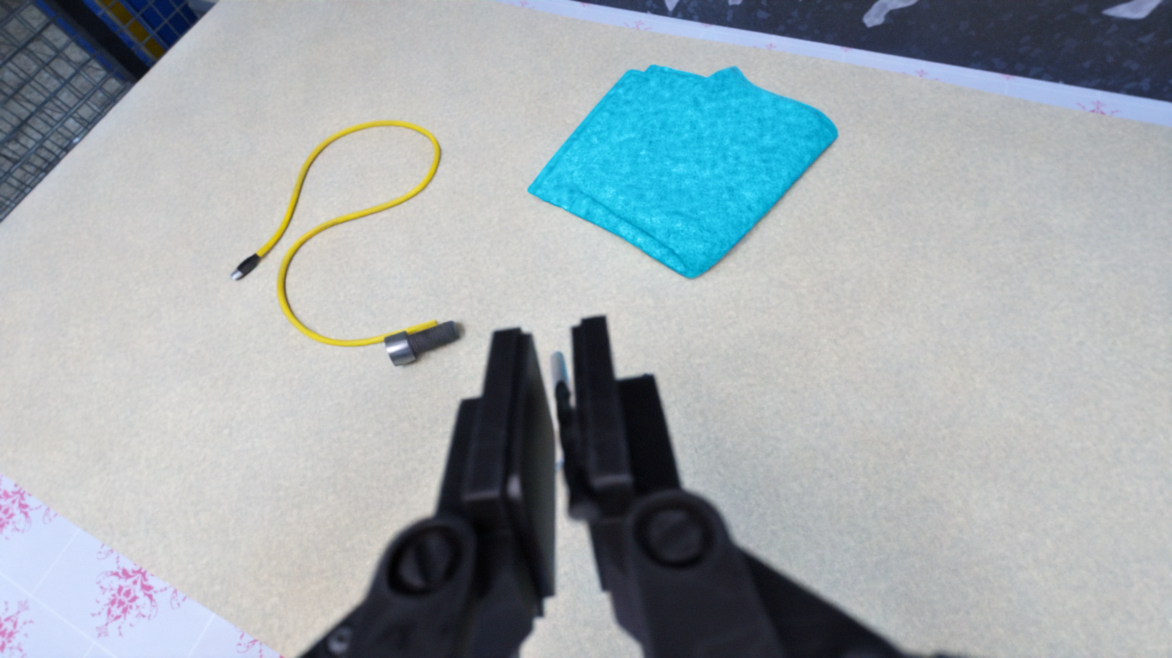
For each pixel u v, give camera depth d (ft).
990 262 1.516
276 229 1.889
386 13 2.357
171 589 1.405
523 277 1.680
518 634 0.223
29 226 2.035
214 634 1.345
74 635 1.384
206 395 1.633
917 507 1.271
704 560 0.183
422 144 1.984
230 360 1.677
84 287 1.879
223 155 2.087
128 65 4.332
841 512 1.286
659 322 1.558
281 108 2.166
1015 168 1.638
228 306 1.769
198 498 1.494
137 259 1.906
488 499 0.206
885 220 1.614
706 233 1.515
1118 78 1.684
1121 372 1.347
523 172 1.867
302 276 1.786
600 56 2.074
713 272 1.608
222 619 1.358
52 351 1.775
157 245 1.924
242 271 1.788
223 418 1.592
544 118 1.967
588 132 1.877
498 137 1.953
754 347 1.490
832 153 1.744
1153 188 1.554
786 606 0.177
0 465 1.614
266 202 1.951
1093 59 1.667
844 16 1.859
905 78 1.844
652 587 0.172
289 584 1.366
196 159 2.095
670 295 1.591
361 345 1.629
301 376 1.622
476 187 1.863
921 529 1.250
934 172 1.666
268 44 2.362
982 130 1.713
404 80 2.150
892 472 1.310
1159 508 1.212
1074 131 1.670
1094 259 1.483
